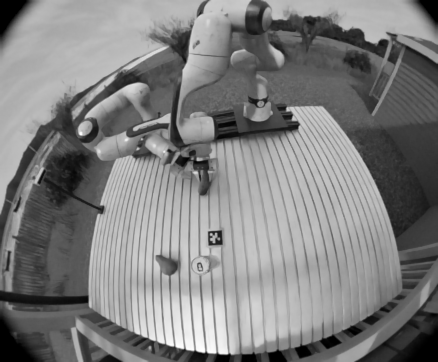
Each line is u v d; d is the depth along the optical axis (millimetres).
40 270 1073
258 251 461
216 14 164
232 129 745
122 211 643
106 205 692
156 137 557
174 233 540
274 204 532
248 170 634
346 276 313
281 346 233
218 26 181
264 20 179
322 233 431
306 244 424
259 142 711
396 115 1170
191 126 416
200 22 175
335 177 528
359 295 250
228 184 629
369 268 289
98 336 215
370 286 247
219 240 498
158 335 301
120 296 398
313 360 143
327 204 479
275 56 408
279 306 329
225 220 535
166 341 285
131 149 510
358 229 387
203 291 403
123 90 511
